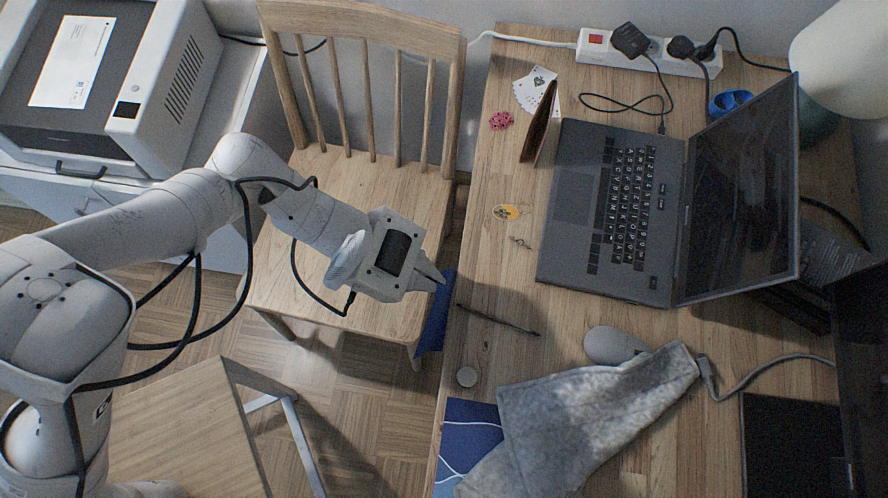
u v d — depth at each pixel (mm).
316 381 1585
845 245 820
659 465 804
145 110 989
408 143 1639
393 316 1185
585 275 891
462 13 1125
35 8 1083
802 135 927
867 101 785
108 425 483
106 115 1009
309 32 1017
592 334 847
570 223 924
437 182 1298
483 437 821
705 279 816
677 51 999
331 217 680
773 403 821
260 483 922
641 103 1027
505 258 921
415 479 1490
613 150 973
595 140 980
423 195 1287
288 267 1228
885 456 648
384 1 1129
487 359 862
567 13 1079
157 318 1657
